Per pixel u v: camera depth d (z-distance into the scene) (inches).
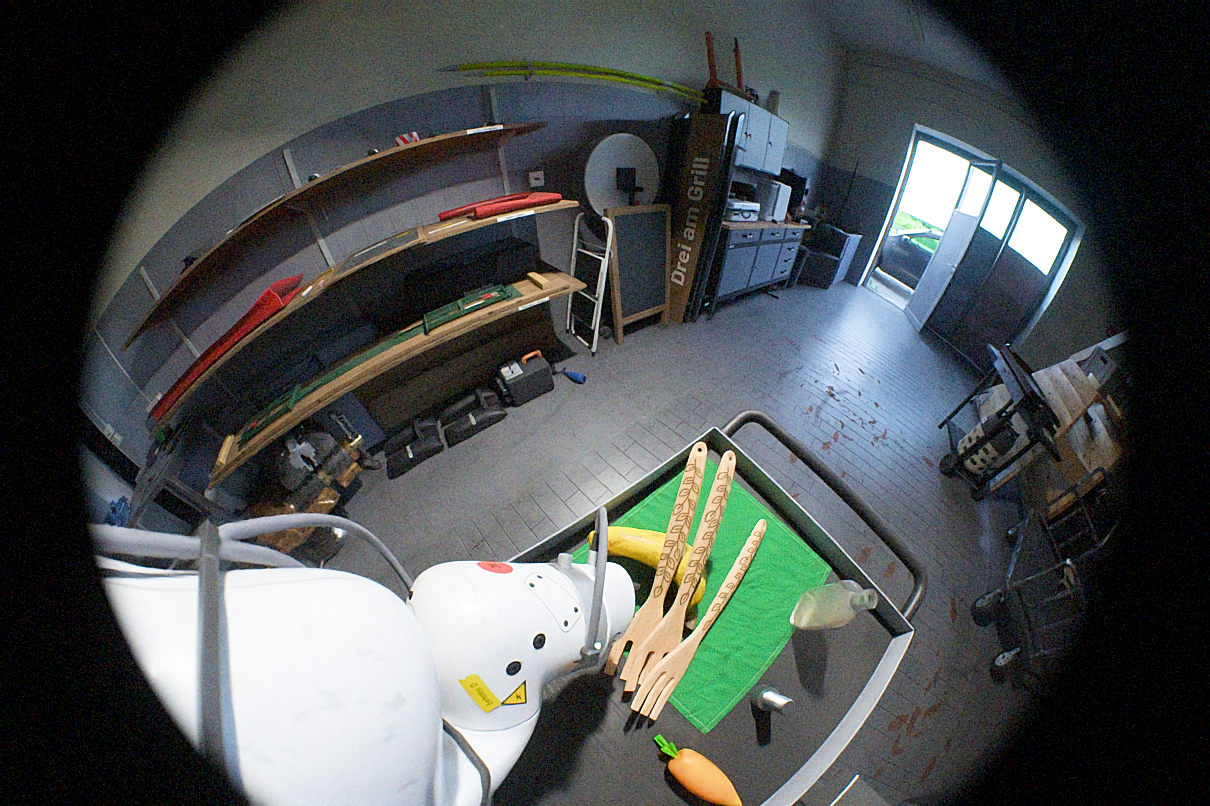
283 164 17.06
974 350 76.02
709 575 12.32
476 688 2.99
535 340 72.58
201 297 16.82
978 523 31.89
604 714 8.19
